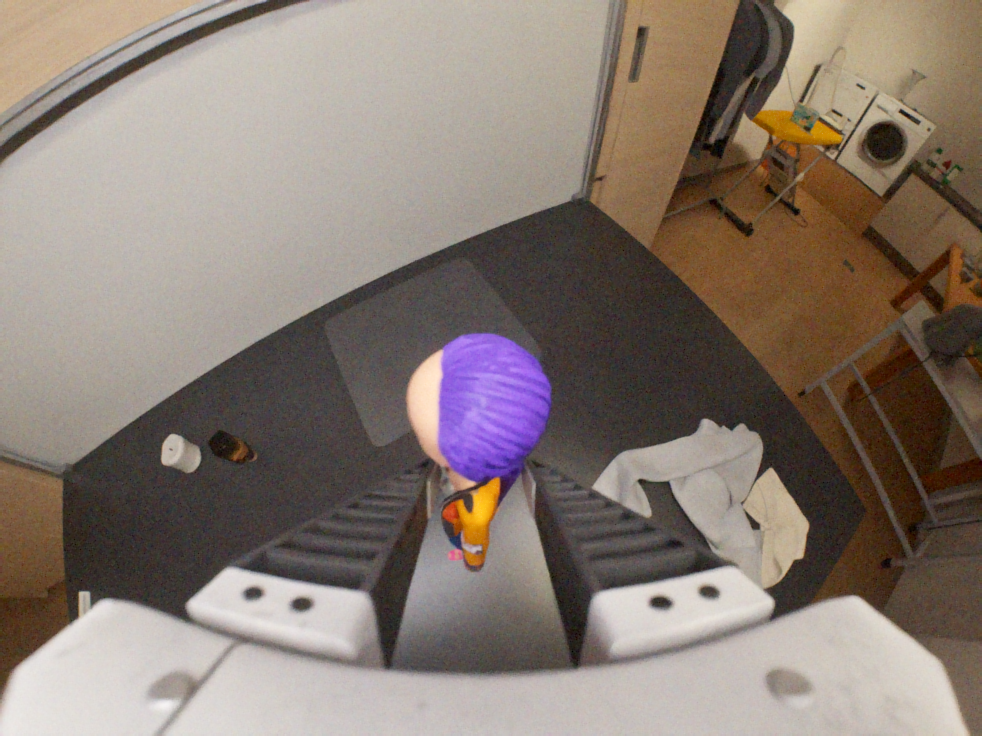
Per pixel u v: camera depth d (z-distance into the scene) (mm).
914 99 1444
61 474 565
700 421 653
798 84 1994
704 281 1930
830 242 2224
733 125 1423
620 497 572
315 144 515
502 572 536
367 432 661
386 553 68
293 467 629
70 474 589
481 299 811
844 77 1671
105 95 244
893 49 1358
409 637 481
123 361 556
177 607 468
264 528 567
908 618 739
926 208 1616
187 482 604
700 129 1259
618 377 709
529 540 562
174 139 357
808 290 1917
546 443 647
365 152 582
